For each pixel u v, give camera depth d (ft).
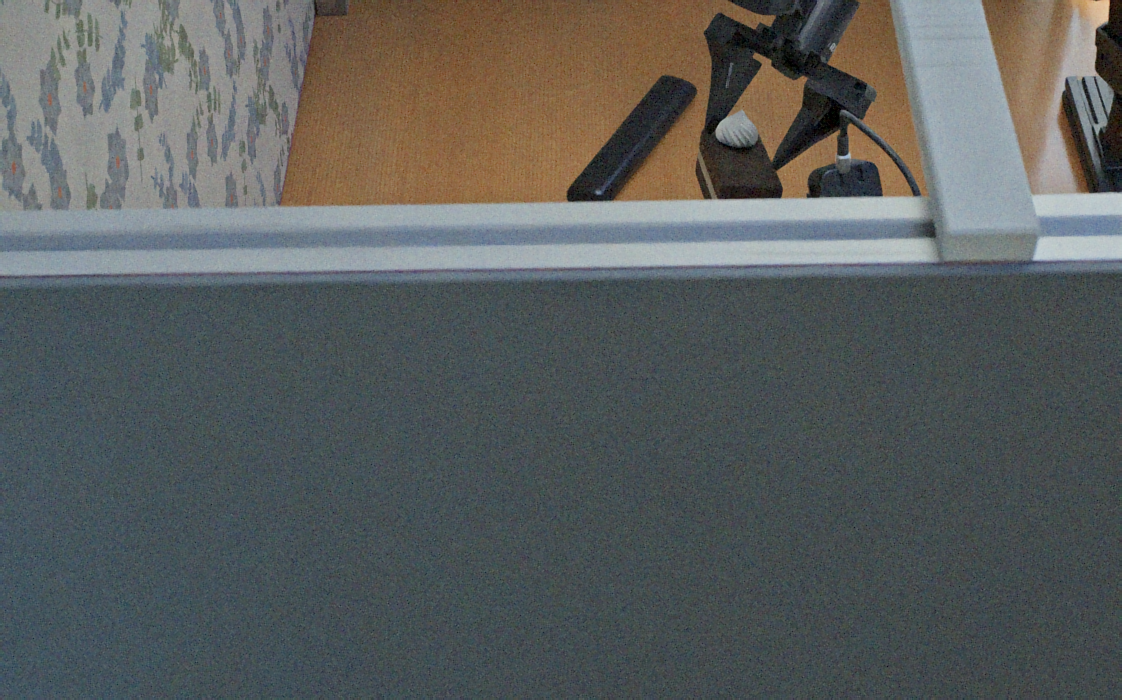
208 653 2.818
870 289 2.226
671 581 2.670
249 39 5.528
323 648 2.805
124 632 2.779
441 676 2.859
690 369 2.335
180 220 2.317
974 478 2.490
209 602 2.719
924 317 2.261
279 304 2.255
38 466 2.490
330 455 2.467
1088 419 2.398
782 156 4.773
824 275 2.212
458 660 2.826
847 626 2.749
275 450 2.460
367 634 2.777
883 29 6.601
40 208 3.498
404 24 6.711
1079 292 2.227
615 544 2.606
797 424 2.411
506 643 2.791
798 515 2.553
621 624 2.751
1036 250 2.231
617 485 2.508
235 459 2.475
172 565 2.653
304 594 2.702
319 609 2.730
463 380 2.354
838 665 2.826
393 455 2.466
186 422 2.420
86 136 3.809
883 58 6.477
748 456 2.460
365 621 2.752
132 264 2.260
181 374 2.351
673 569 2.648
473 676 2.858
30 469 2.495
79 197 3.753
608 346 2.305
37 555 2.638
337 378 2.354
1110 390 2.356
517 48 6.585
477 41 6.622
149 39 4.337
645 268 2.233
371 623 2.755
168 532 2.595
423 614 2.737
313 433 2.434
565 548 2.614
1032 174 6.001
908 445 2.440
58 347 2.316
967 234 2.185
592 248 2.257
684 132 6.212
